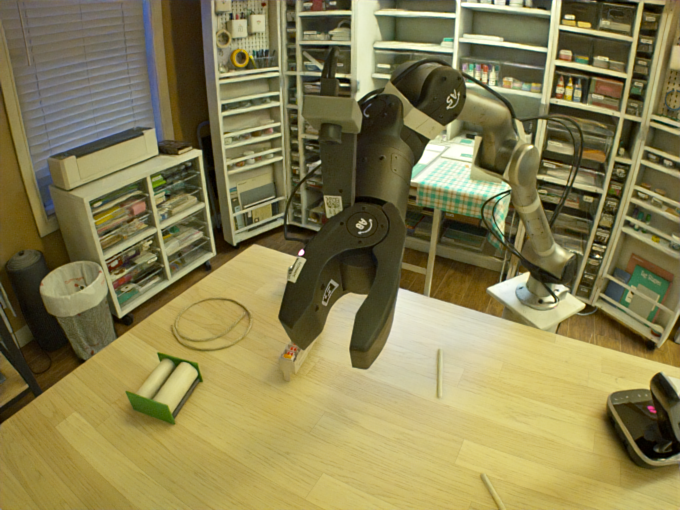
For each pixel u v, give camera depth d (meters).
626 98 1.560
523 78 2.224
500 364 0.609
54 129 1.778
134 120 2.212
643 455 0.403
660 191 1.608
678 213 1.546
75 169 1.670
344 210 0.345
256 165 2.527
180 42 2.286
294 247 2.752
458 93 0.426
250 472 0.451
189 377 0.546
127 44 2.016
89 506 0.383
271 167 2.757
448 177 1.751
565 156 2.129
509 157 0.567
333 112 0.266
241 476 0.445
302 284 0.318
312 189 2.826
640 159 1.625
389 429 0.511
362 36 2.122
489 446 0.479
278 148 2.604
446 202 1.662
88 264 1.772
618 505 0.380
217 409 0.534
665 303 1.745
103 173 1.814
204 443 0.484
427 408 0.540
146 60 2.161
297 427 0.513
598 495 0.396
